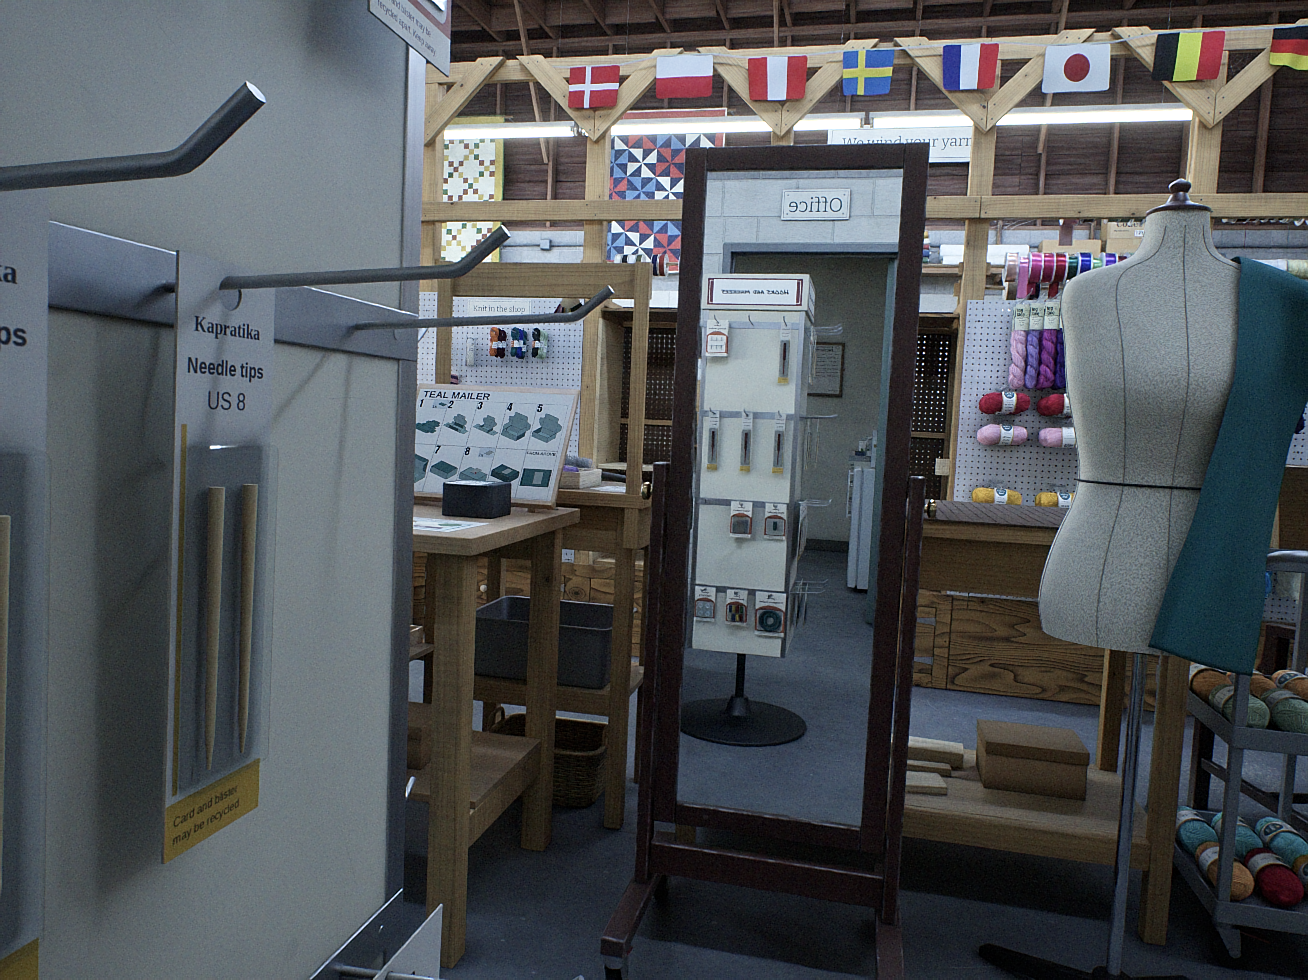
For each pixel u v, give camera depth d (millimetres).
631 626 2400
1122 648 1527
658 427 4528
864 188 1679
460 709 1737
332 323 388
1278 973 1889
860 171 1679
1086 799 2202
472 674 1781
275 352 355
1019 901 2133
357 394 414
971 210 3719
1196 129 3557
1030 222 8638
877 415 1698
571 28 9535
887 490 1692
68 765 273
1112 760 2398
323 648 400
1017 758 2221
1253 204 3488
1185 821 2176
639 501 2313
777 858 1797
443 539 1678
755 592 1770
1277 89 8111
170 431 304
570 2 9004
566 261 9548
